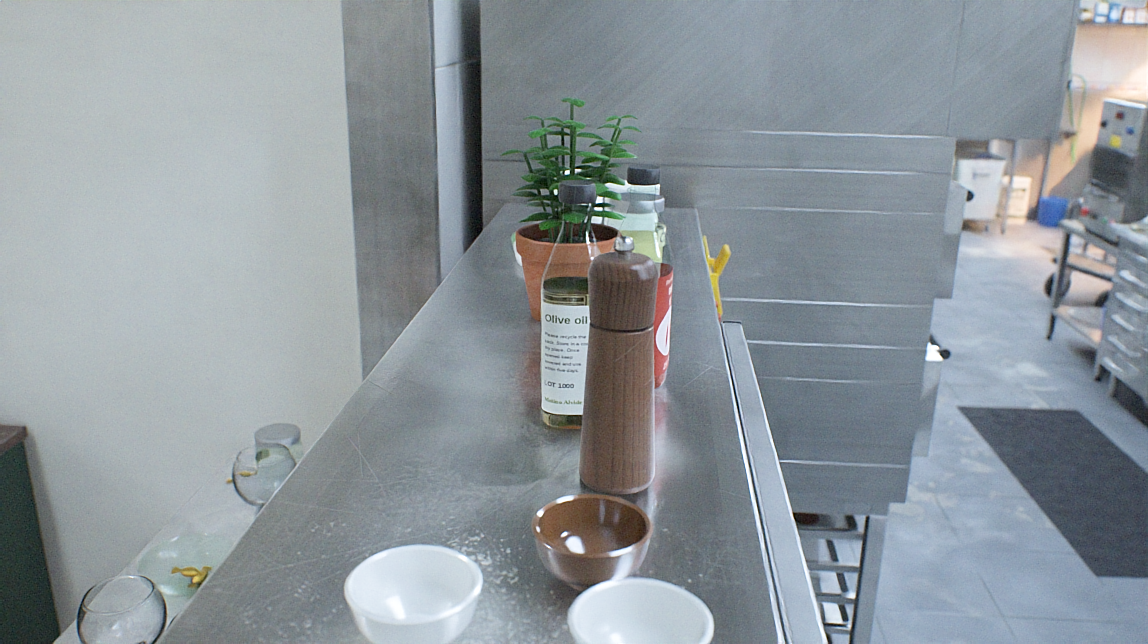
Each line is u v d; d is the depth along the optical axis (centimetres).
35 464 223.5
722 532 61.9
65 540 229.6
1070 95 856.8
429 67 162.0
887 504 205.6
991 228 860.4
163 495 223.1
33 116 196.7
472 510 64.1
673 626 49.3
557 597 54.7
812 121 180.8
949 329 577.7
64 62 192.5
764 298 192.5
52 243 205.3
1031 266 729.3
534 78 182.7
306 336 207.0
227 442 217.1
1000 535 347.0
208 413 215.1
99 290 207.9
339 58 187.6
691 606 48.5
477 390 84.4
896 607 303.8
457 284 117.0
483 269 123.9
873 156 181.8
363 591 50.6
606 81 181.7
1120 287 457.2
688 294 114.3
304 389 211.1
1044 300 641.0
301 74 189.2
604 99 182.8
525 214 157.9
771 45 177.1
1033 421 445.3
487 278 119.8
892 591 312.3
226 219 200.2
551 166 94.9
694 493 66.9
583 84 182.3
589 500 58.7
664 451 73.2
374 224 171.6
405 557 52.6
